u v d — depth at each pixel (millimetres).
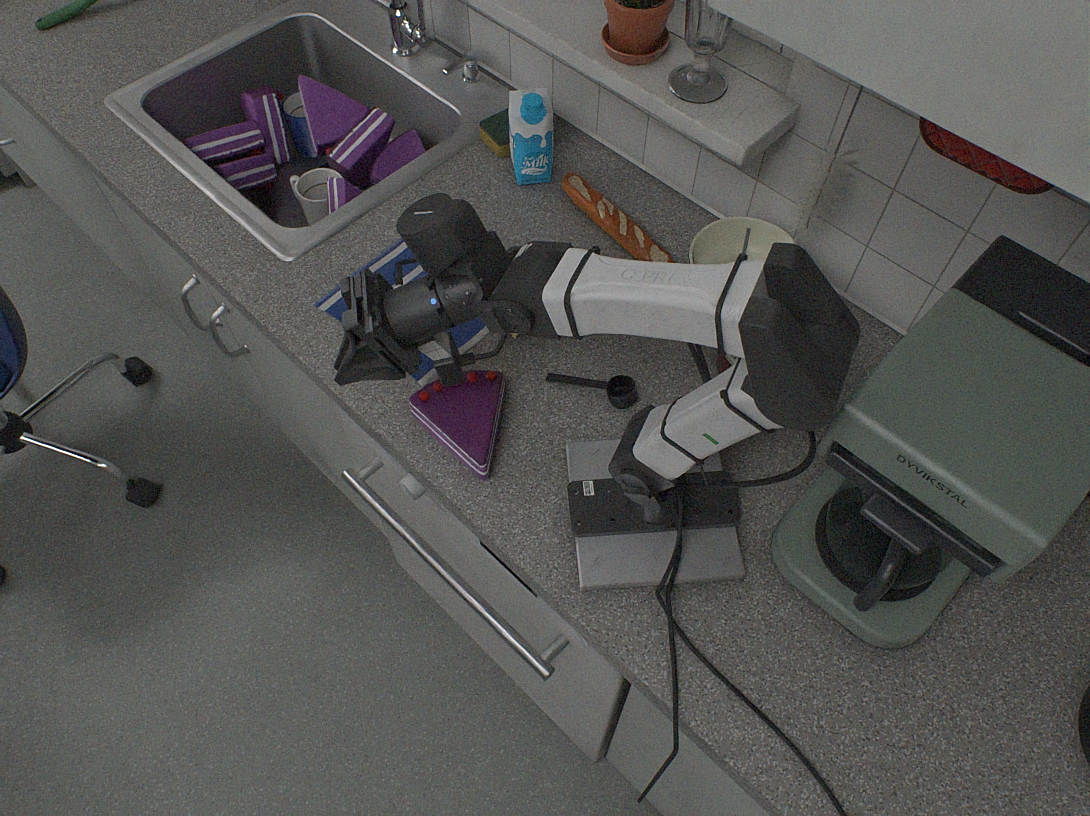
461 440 1007
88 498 2028
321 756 1712
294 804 1664
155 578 1918
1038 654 917
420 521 1358
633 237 1218
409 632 1849
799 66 1018
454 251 740
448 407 1032
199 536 1973
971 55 529
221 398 2182
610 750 1488
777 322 607
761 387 656
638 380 1114
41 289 2382
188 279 1594
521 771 1695
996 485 666
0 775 1694
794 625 935
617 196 1299
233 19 1550
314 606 1881
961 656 916
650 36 1058
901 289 1108
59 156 1790
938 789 845
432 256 744
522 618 1259
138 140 1372
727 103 1048
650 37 1060
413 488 1149
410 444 1062
